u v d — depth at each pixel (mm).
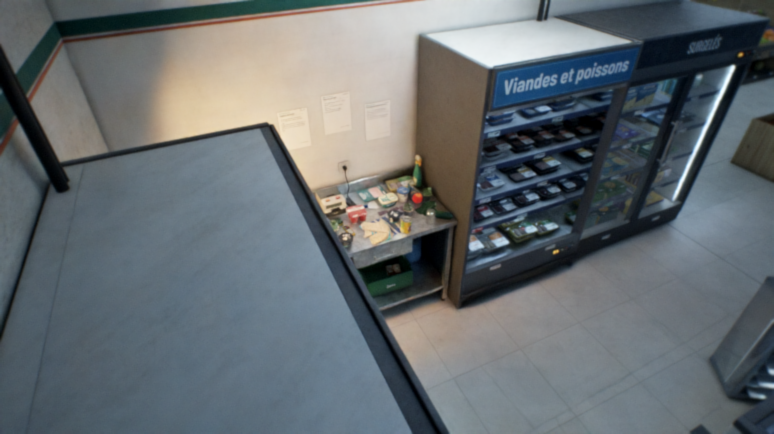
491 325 3540
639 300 3723
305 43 2790
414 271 3773
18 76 1558
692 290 3803
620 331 3467
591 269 4037
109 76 2437
